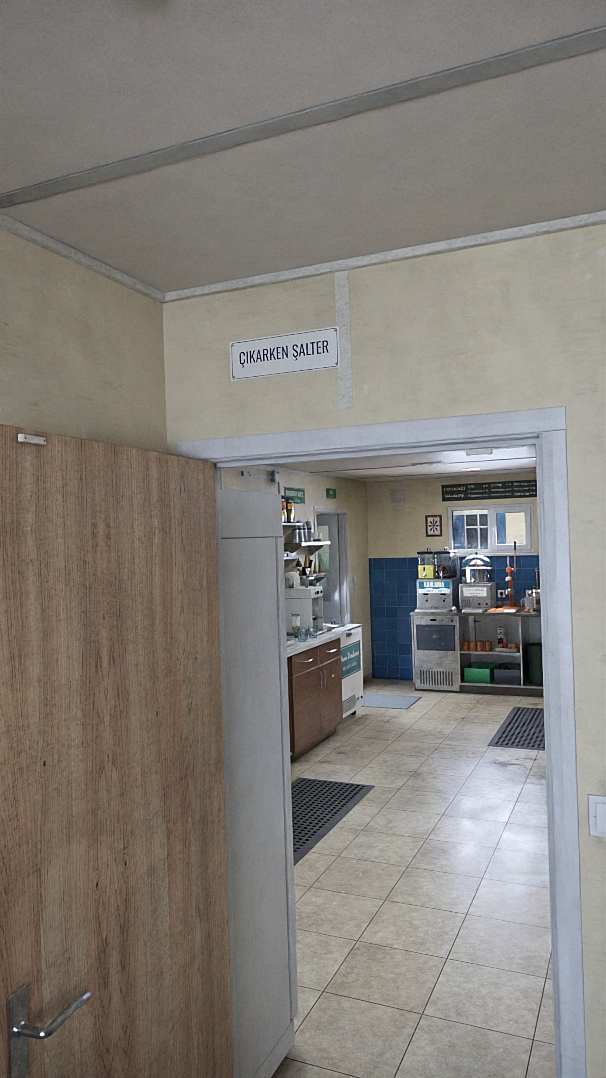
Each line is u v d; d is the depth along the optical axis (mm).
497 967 3132
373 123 1207
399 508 9322
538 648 8156
